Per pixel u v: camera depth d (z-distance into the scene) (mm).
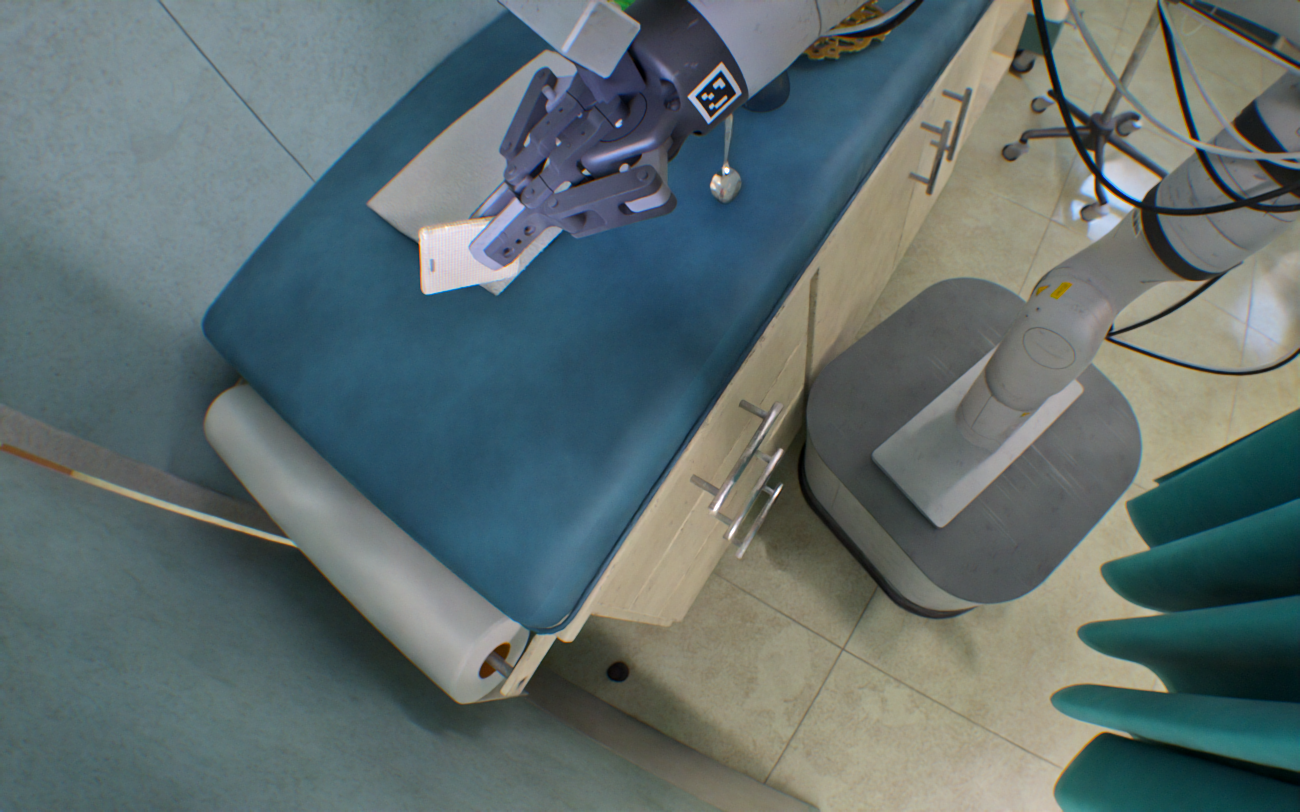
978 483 792
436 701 587
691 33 221
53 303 375
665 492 494
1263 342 1162
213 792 239
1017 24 1304
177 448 580
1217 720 366
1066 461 802
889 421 846
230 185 508
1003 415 701
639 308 465
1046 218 1327
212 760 263
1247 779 374
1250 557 457
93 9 284
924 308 910
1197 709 405
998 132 1445
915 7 267
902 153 718
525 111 268
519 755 568
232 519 693
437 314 483
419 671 647
